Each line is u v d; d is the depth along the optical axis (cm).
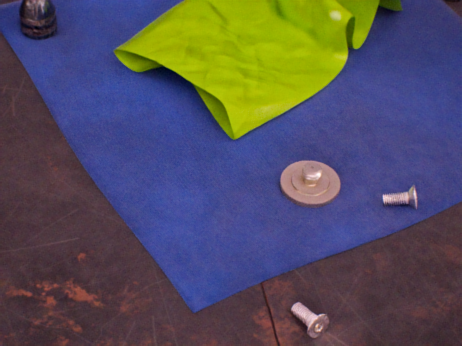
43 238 51.0
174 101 57.8
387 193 53.9
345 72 60.0
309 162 53.2
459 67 60.7
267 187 53.8
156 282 49.5
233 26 61.7
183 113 57.2
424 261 51.1
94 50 60.3
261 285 49.8
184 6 61.1
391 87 59.3
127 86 58.4
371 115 57.7
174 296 49.0
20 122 56.3
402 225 52.5
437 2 64.7
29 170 54.0
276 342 47.6
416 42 62.1
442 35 62.6
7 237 51.0
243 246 51.1
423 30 62.9
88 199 52.8
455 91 59.4
